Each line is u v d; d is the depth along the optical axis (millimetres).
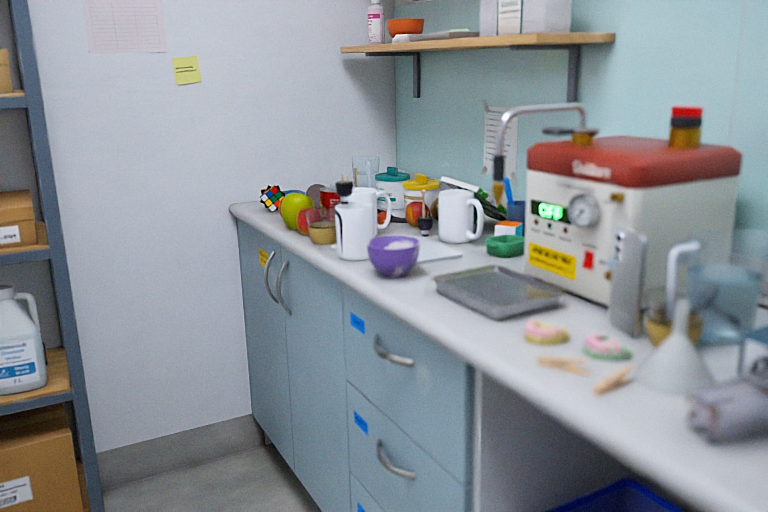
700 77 1329
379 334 1390
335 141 2328
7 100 1564
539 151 1283
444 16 2058
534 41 1407
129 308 2134
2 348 1710
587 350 1018
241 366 2356
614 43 1503
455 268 1464
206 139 2126
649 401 882
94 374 2130
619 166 1116
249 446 2438
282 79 2194
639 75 1456
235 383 2360
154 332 2188
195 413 2316
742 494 691
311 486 1930
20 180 1914
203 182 2152
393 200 2053
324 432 1769
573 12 1597
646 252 1138
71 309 1730
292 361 1919
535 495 1242
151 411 2243
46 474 1826
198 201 2158
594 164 1164
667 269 1172
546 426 1215
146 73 2002
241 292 2294
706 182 1168
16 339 1718
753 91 1239
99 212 2029
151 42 1988
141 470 2270
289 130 2244
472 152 2032
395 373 1351
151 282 2147
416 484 1339
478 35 1778
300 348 1841
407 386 1313
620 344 1001
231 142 2164
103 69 1947
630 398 890
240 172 2199
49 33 1865
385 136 2412
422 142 2274
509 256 1527
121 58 1962
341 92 2298
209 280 2233
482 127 1971
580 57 1598
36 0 1834
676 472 739
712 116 1318
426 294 1305
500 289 1256
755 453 762
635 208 1109
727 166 1181
